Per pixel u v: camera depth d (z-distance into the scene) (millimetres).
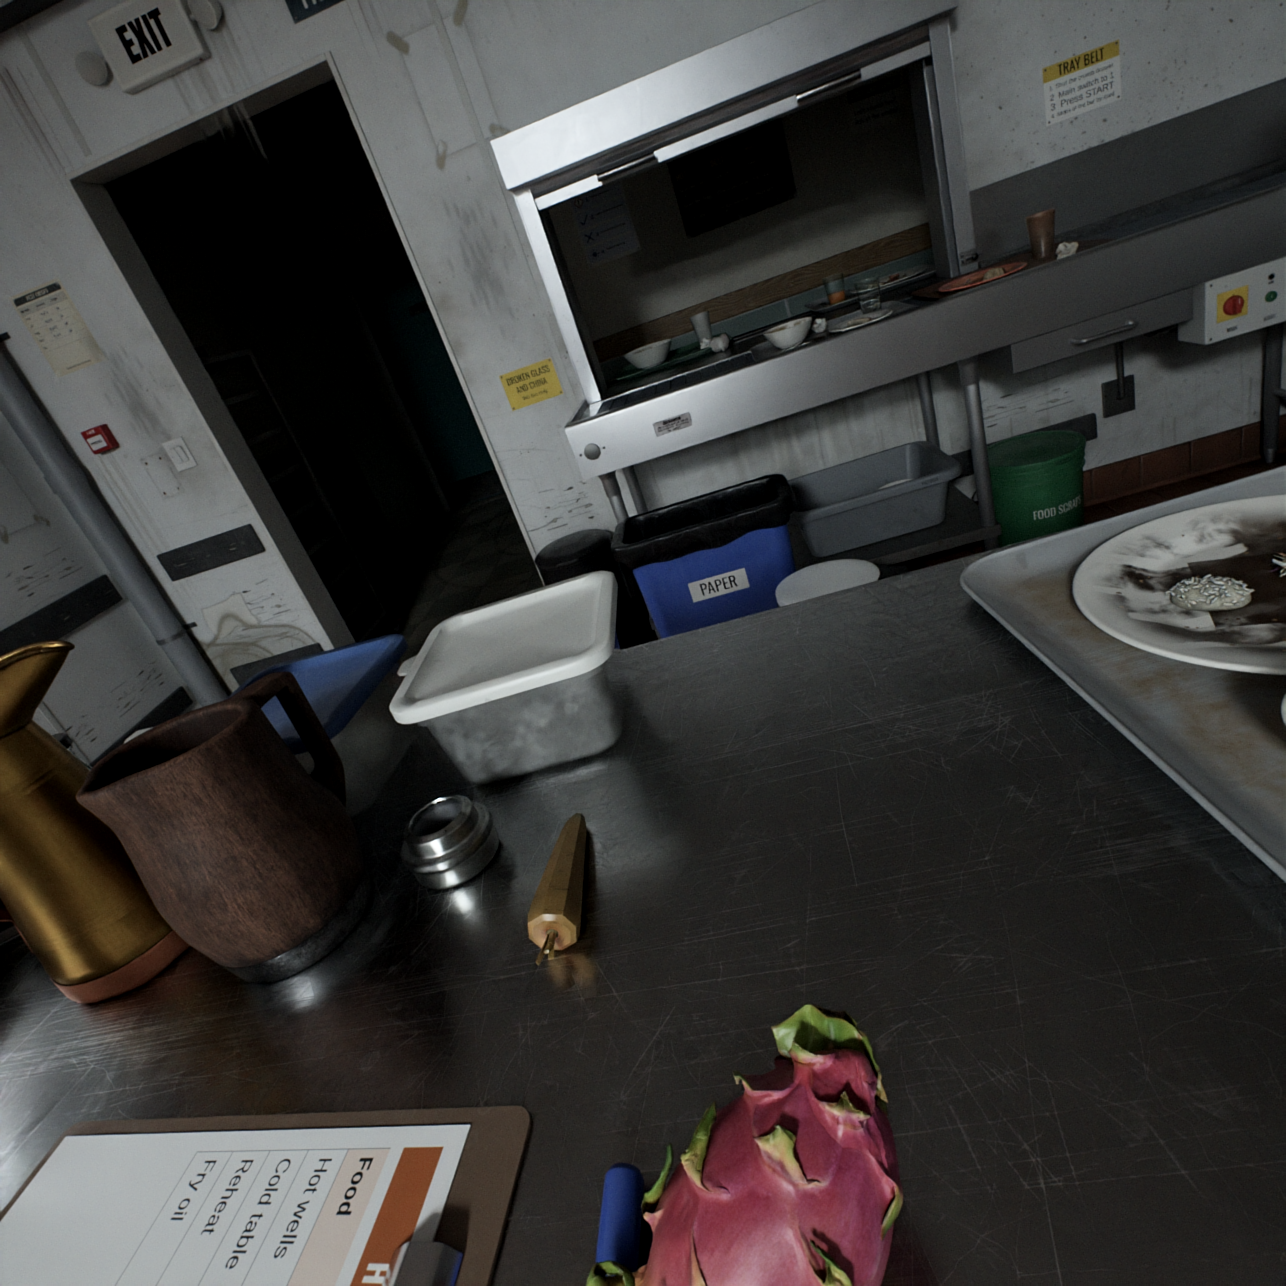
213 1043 488
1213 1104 287
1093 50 2155
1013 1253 267
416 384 5996
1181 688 481
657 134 2246
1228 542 593
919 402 2620
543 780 633
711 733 614
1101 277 1918
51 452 2770
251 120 4490
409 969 489
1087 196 2300
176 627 3111
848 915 416
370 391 5897
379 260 5602
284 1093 434
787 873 456
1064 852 406
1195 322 1989
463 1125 375
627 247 4090
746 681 667
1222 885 361
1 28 2222
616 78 2251
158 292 2722
